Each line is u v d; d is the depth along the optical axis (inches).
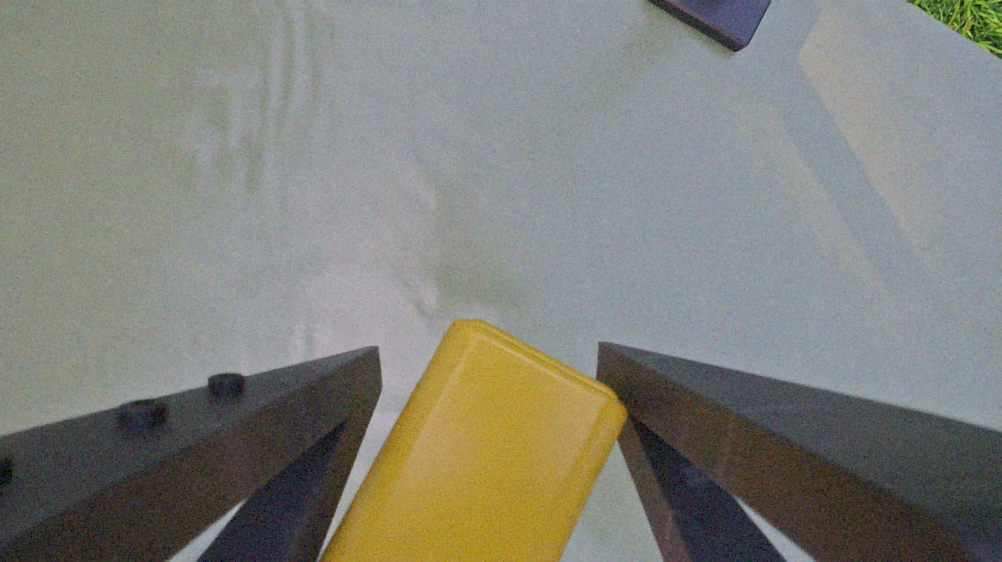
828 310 12.34
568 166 11.49
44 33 10.40
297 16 10.71
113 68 10.57
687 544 2.78
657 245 11.84
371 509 2.93
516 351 3.10
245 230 11.12
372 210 11.27
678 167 11.68
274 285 11.30
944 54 11.84
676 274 11.96
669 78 11.43
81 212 10.83
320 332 11.49
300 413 2.80
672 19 11.29
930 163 12.11
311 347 11.51
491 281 11.65
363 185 11.20
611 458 12.35
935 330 12.61
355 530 2.92
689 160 11.68
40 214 10.78
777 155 11.82
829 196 12.02
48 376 11.16
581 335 11.95
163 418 2.16
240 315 11.31
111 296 11.07
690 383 2.72
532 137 11.35
